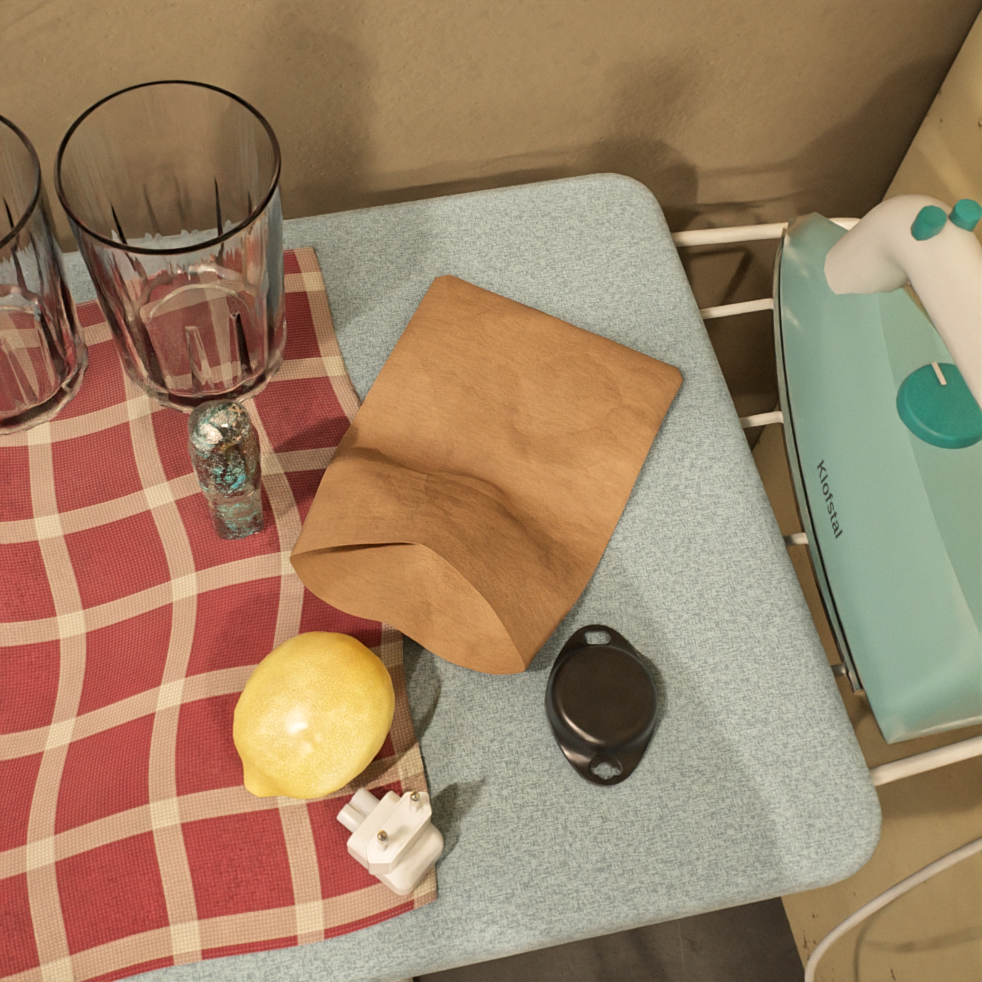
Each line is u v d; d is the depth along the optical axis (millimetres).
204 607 611
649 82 757
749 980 1369
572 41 716
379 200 799
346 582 617
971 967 967
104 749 580
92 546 624
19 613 607
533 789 577
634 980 1367
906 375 613
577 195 729
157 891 553
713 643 610
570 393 652
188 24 651
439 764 581
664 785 579
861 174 879
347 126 738
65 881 554
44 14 628
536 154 792
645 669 588
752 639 611
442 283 690
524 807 573
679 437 660
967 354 551
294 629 607
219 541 627
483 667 597
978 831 922
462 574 567
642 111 778
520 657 591
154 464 645
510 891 557
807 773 583
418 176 787
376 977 546
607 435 642
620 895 557
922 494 585
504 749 585
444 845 565
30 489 637
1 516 630
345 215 720
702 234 741
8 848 559
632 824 571
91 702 589
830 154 852
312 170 763
